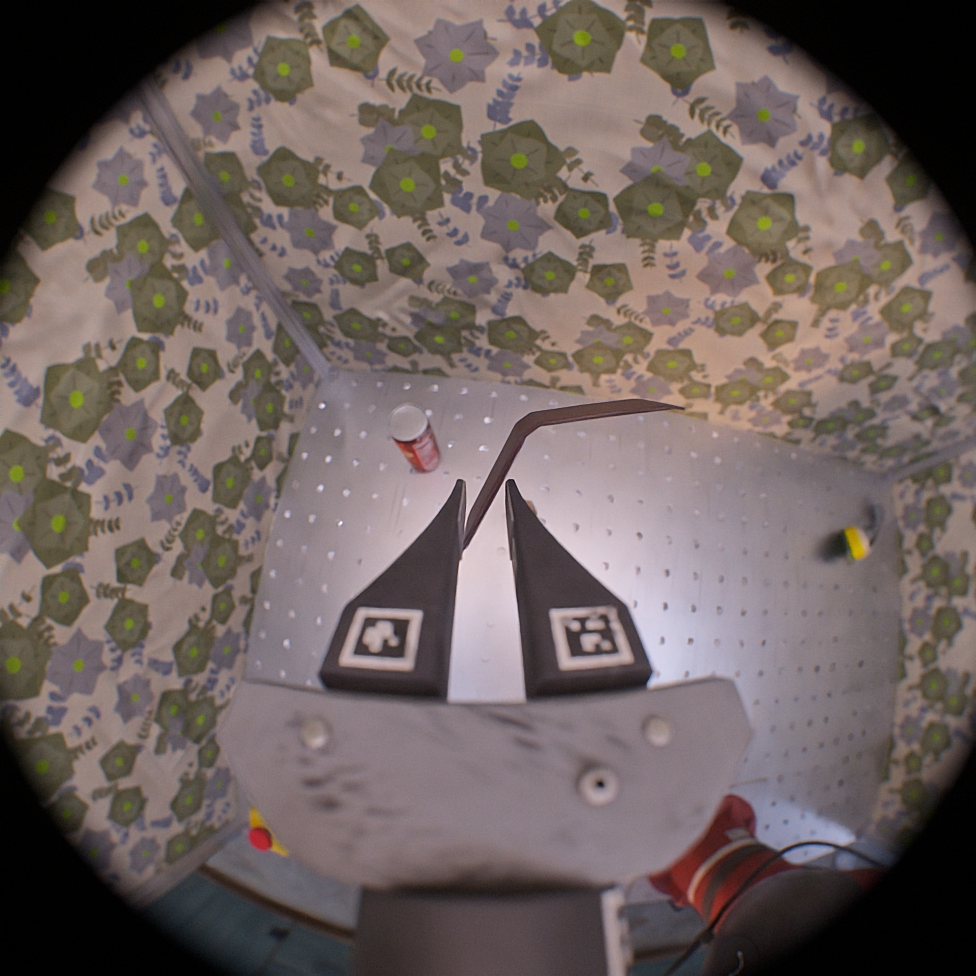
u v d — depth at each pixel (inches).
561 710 2.37
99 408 7.23
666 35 3.35
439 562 4.23
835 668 15.76
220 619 14.92
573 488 19.85
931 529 14.39
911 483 16.85
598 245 11.08
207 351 11.96
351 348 19.97
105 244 5.37
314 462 20.62
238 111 5.54
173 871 7.01
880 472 19.53
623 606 3.48
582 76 5.15
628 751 2.01
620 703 2.38
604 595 3.64
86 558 7.20
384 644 3.02
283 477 20.10
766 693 15.85
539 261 12.44
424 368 21.44
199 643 13.21
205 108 4.97
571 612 3.41
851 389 13.22
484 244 11.98
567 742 2.13
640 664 2.81
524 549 4.53
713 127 5.45
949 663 10.18
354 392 22.02
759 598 17.62
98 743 6.29
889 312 7.96
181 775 10.27
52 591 5.67
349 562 18.82
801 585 17.67
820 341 11.45
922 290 6.05
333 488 20.09
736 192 7.17
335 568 18.72
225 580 15.37
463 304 15.57
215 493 14.23
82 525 7.03
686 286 11.77
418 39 4.37
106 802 5.59
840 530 18.59
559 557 4.33
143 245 6.86
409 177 9.15
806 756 14.12
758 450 20.46
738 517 19.14
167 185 6.54
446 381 22.05
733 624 17.28
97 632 7.42
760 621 17.21
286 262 13.05
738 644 17.33
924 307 6.57
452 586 4.32
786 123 4.25
